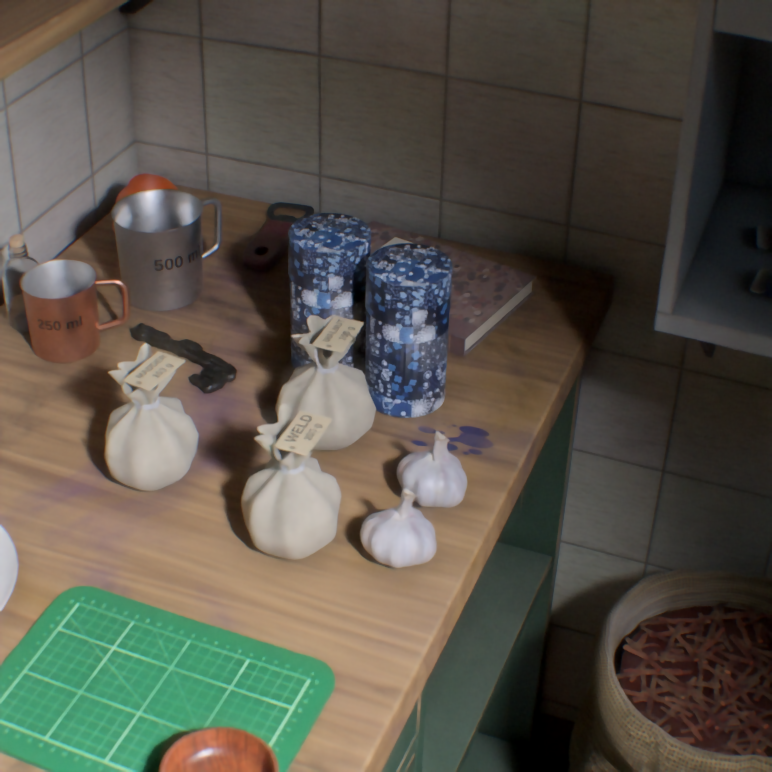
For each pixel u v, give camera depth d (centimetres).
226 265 149.0
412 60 145.9
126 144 163.6
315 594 107.6
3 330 137.6
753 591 155.8
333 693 99.1
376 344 123.7
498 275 144.2
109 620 104.0
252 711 97.0
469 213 153.7
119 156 162.7
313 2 146.3
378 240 149.7
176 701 97.5
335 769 93.2
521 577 166.3
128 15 155.9
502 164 148.8
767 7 98.6
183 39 155.0
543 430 128.2
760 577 155.2
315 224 127.5
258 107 156.4
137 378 112.1
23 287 130.2
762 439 155.3
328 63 149.8
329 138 155.1
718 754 133.2
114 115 159.1
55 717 95.7
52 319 129.8
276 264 149.4
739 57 127.2
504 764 188.3
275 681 99.5
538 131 145.0
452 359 135.0
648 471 163.8
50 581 107.8
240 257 150.5
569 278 148.4
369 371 126.5
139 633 103.0
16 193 143.6
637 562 172.1
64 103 148.1
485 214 153.0
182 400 128.4
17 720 95.3
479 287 142.1
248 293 144.3
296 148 157.5
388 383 125.2
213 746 92.3
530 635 178.8
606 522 170.5
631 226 147.0
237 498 117.0
